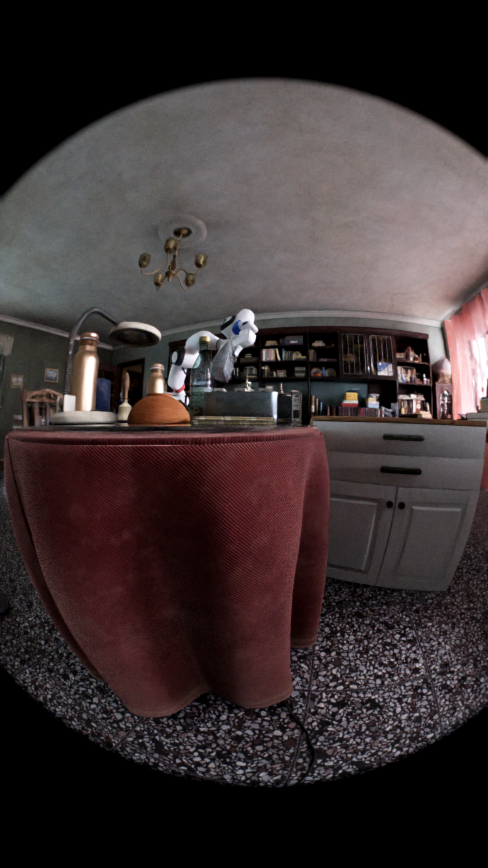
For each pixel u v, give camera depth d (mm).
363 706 187
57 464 157
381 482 758
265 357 3093
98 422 284
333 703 227
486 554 656
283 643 255
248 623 219
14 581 323
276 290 2551
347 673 333
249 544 229
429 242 1094
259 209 1165
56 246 853
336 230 1342
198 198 975
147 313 2926
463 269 1204
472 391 1906
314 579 447
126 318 2947
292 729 151
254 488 245
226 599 211
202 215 1185
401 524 707
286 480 293
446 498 613
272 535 257
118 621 168
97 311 293
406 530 699
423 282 1758
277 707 237
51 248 833
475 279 1237
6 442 174
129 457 187
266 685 230
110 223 952
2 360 1555
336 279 2166
